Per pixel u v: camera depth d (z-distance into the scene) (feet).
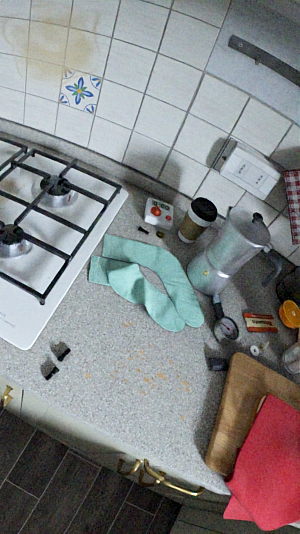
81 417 1.515
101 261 1.977
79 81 1.895
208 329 1.822
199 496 2.475
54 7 1.456
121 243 2.069
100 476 3.959
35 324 1.718
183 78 1.502
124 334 1.755
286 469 1.286
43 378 1.596
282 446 1.346
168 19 1.224
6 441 4.098
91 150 2.385
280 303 1.996
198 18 1.118
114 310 1.823
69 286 1.856
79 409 1.534
